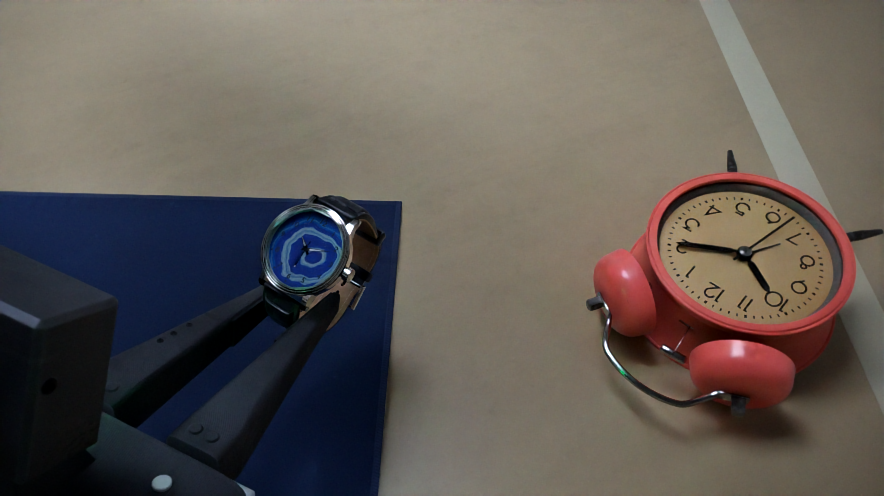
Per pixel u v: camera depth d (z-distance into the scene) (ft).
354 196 1.517
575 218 1.479
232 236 1.422
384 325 1.277
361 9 2.043
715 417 1.169
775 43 1.944
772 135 1.670
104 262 1.372
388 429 1.149
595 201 1.514
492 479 1.093
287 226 0.949
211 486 0.650
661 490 1.084
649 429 1.153
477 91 1.778
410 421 1.159
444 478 1.094
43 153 1.601
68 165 1.574
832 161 1.610
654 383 1.212
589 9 2.057
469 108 1.731
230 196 1.513
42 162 1.580
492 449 1.127
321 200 0.956
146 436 0.688
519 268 1.384
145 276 1.349
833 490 1.087
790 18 2.034
